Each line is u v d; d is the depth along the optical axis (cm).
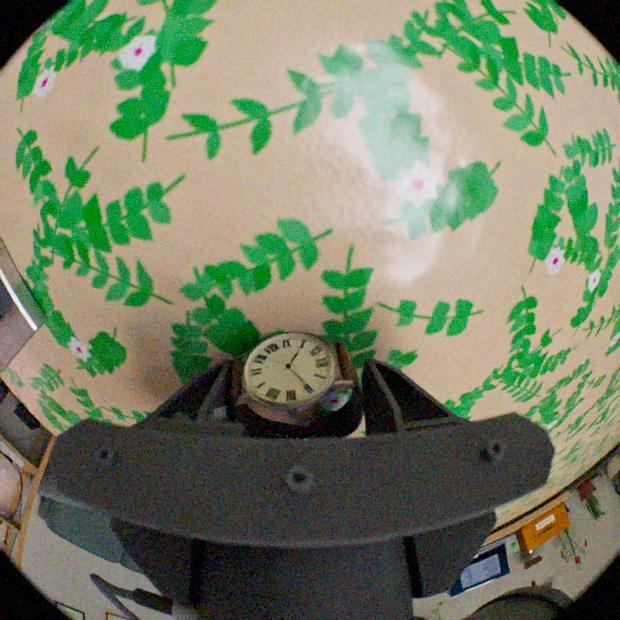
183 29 5.4
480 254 10.5
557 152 7.8
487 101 7.1
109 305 10.7
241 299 11.0
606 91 5.0
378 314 11.7
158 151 7.8
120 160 7.7
